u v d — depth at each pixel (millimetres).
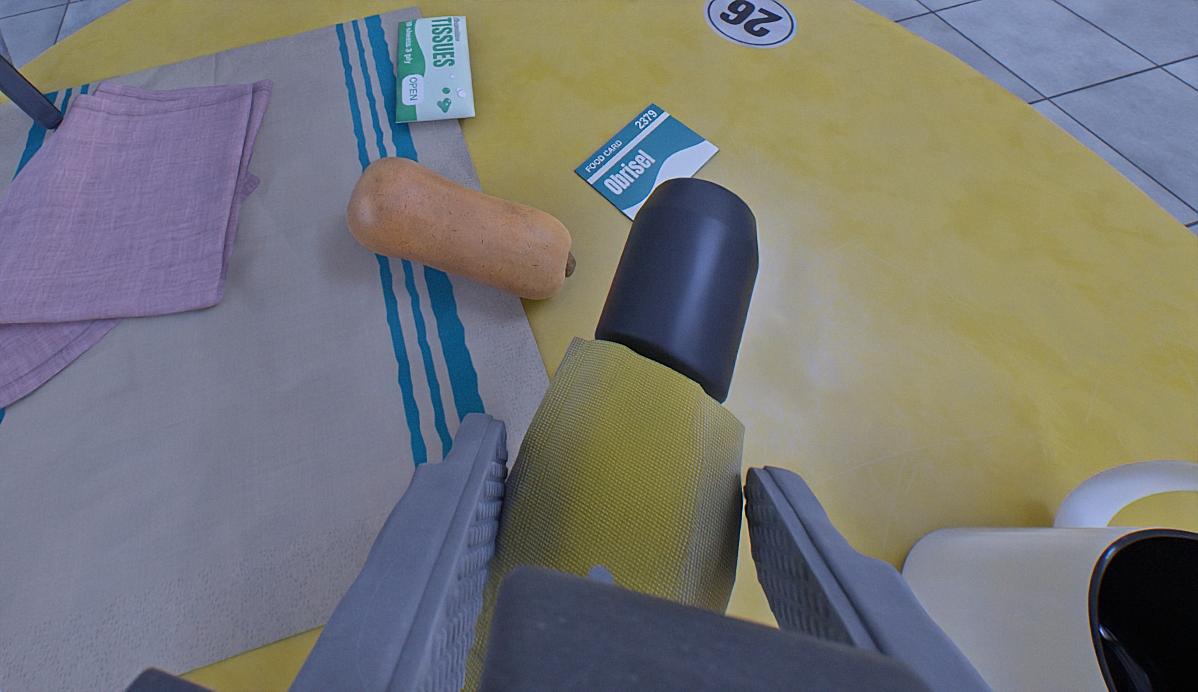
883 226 318
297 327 311
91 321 323
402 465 264
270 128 408
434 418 275
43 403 297
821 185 338
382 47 455
